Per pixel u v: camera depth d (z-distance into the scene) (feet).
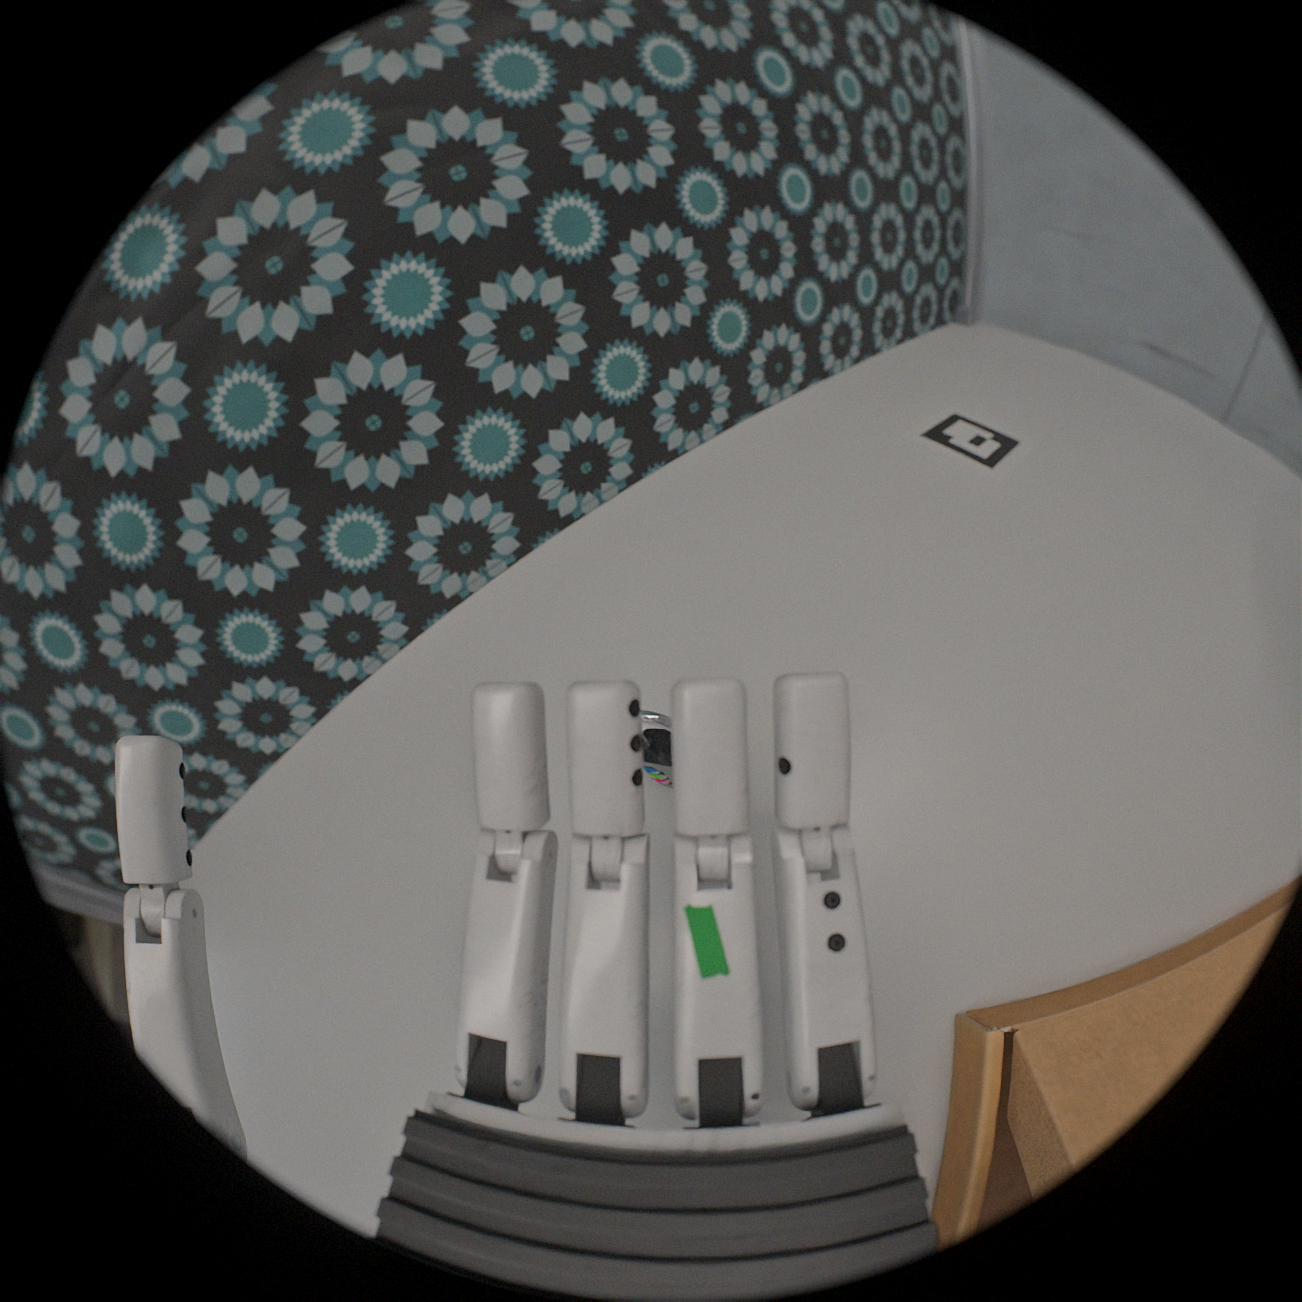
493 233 0.495
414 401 0.612
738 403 1.068
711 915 0.197
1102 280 2.076
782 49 0.379
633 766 0.233
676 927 0.198
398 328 0.515
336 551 0.668
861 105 0.549
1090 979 0.237
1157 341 1.959
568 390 0.782
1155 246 1.301
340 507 0.630
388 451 0.634
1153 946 0.215
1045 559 0.600
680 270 0.729
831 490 0.844
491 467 0.786
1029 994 0.263
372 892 0.534
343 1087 0.307
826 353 1.133
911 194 0.846
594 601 0.810
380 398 0.569
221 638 0.568
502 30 0.210
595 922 0.198
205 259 0.233
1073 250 2.112
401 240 0.419
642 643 0.719
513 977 0.176
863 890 0.411
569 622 0.793
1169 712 0.369
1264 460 0.500
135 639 0.421
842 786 0.221
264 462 0.489
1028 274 2.767
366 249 0.396
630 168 0.518
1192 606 0.431
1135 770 0.355
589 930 0.195
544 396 0.760
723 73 0.408
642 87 0.391
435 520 0.775
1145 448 0.690
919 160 0.752
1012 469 0.758
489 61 0.252
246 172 0.186
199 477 0.414
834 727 0.226
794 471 0.913
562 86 0.340
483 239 0.494
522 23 0.210
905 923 0.372
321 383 0.486
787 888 0.207
